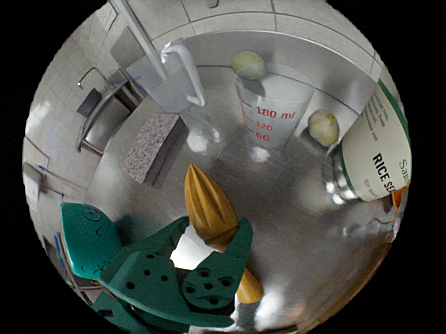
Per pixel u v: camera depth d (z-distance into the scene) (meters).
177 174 0.148
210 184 0.100
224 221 0.083
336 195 0.089
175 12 0.116
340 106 0.127
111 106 0.608
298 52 0.116
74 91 0.527
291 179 0.113
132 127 0.226
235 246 0.064
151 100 0.252
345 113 0.120
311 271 0.063
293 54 0.126
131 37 0.206
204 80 0.227
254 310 0.055
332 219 0.081
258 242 0.097
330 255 0.062
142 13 0.098
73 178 0.906
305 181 0.108
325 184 0.099
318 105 0.139
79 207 0.075
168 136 0.155
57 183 0.591
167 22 0.152
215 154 0.146
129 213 0.142
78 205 0.077
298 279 0.064
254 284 0.063
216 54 0.214
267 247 0.092
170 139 0.160
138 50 0.284
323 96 0.144
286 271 0.074
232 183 0.128
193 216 0.091
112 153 0.214
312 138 0.123
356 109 0.107
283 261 0.081
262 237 0.098
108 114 0.615
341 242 0.063
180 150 0.162
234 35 0.147
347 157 0.072
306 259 0.073
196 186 0.099
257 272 0.082
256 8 0.075
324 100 0.140
